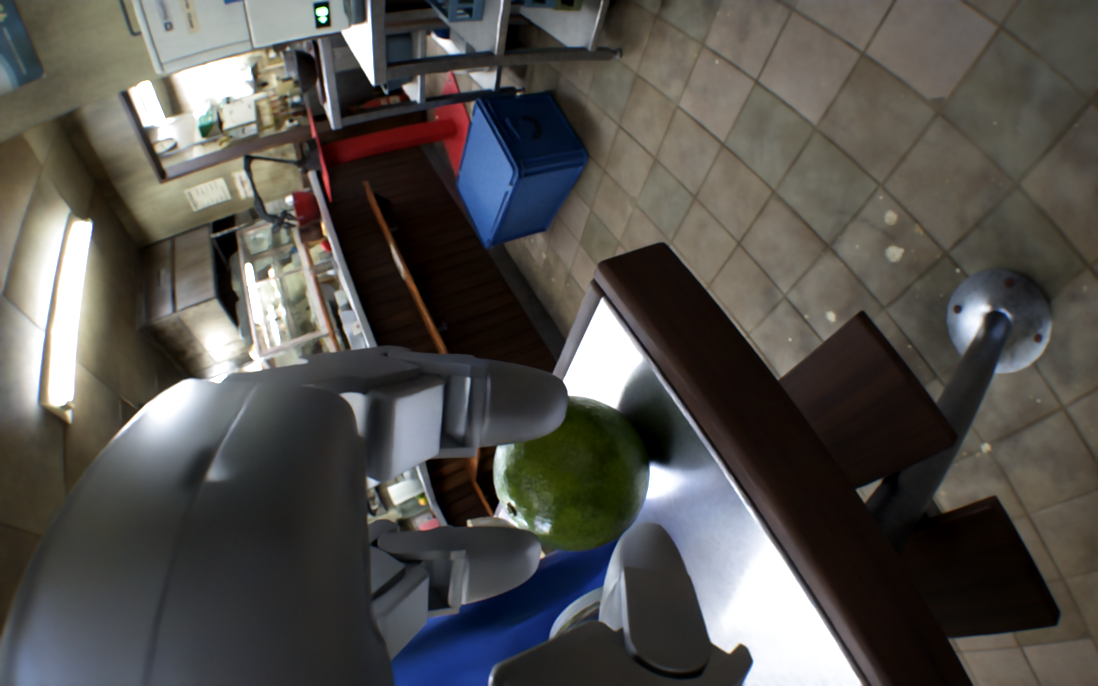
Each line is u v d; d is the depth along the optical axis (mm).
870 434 383
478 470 2849
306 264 2678
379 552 111
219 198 2614
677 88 1135
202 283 2431
